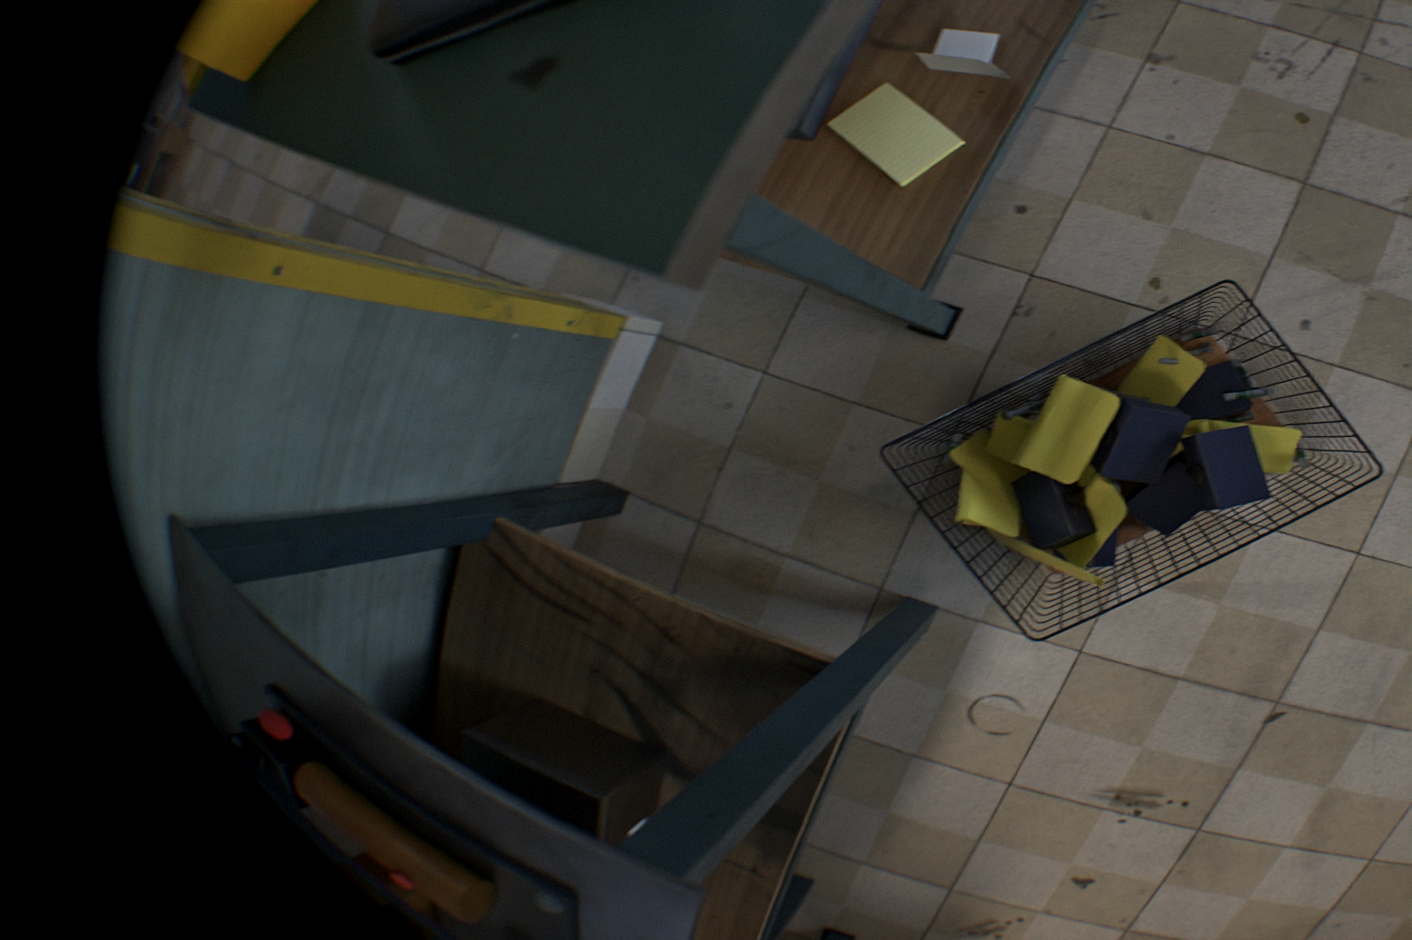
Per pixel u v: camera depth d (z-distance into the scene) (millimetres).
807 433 1158
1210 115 1203
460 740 800
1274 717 1113
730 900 780
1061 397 1024
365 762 339
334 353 580
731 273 1183
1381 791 1098
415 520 696
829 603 1133
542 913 317
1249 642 1126
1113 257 1182
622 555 1140
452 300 726
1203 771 1105
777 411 1162
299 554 512
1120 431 1004
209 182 1224
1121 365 1166
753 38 383
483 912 291
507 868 322
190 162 1235
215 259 393
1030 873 1085
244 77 382
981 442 1112
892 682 1121
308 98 386
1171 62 1212
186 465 393
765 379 1166
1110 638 1127
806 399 1163
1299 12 1221
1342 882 1079
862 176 995
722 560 1140
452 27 361
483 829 337
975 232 1186
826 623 1130
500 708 806
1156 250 1182
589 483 1133
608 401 1109
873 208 990
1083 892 1081
